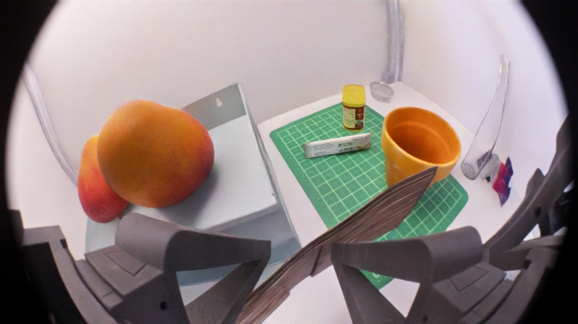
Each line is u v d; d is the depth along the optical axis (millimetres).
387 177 313
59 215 170
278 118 551
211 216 161
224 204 169
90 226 181
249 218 157
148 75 326
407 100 501
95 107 278
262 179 183
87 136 303
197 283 269
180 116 149
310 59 470
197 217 164
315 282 253
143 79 325
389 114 271
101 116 307
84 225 311
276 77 476
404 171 232
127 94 323
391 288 215
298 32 403
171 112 140
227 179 198
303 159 421
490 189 242
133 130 96
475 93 288
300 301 237
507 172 195
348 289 62
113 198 169
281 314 226
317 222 321
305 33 410
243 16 330
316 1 348
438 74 400
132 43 245
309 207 344
